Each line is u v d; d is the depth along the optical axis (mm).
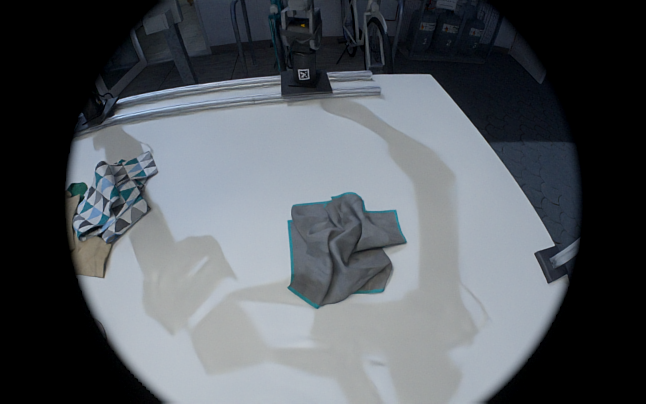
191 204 413
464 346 283
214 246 367
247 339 290
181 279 334
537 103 2132
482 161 487
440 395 250
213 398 246
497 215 406
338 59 2455
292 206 408
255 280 337
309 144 509
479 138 533
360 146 506
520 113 1971
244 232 382
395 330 299
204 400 244
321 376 267
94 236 352
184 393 246
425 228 390
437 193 434
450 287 331
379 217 400
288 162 476
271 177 452
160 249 361
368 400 251
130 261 346
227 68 2345
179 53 1215
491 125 1827
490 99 2083
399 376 266
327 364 275
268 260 355
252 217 399
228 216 400
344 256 332
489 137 1730
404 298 324
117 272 333
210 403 242
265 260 355
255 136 523
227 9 2223
